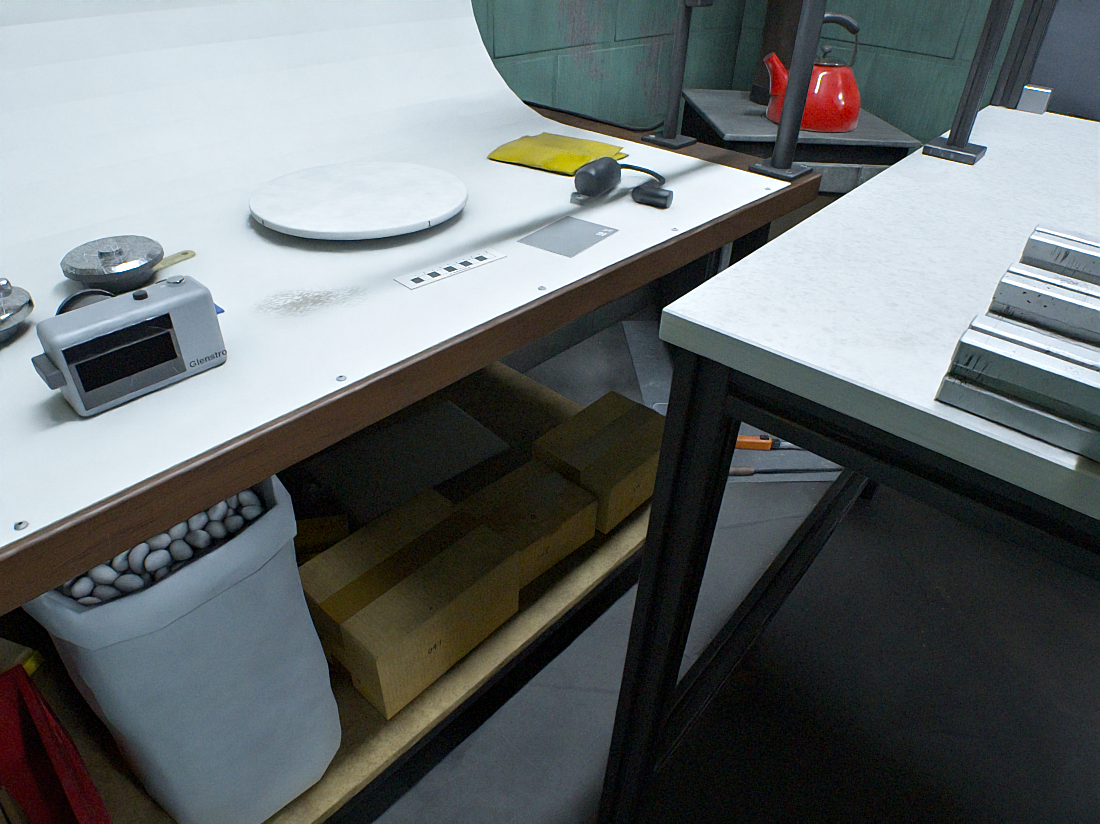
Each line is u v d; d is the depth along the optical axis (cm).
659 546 58.7
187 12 90.6
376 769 89.3
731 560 141.7
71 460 44.8
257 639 67.0
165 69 89.6
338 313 62.0
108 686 60.1
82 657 59.0
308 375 53.7
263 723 72.7
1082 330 41.6
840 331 44.8
